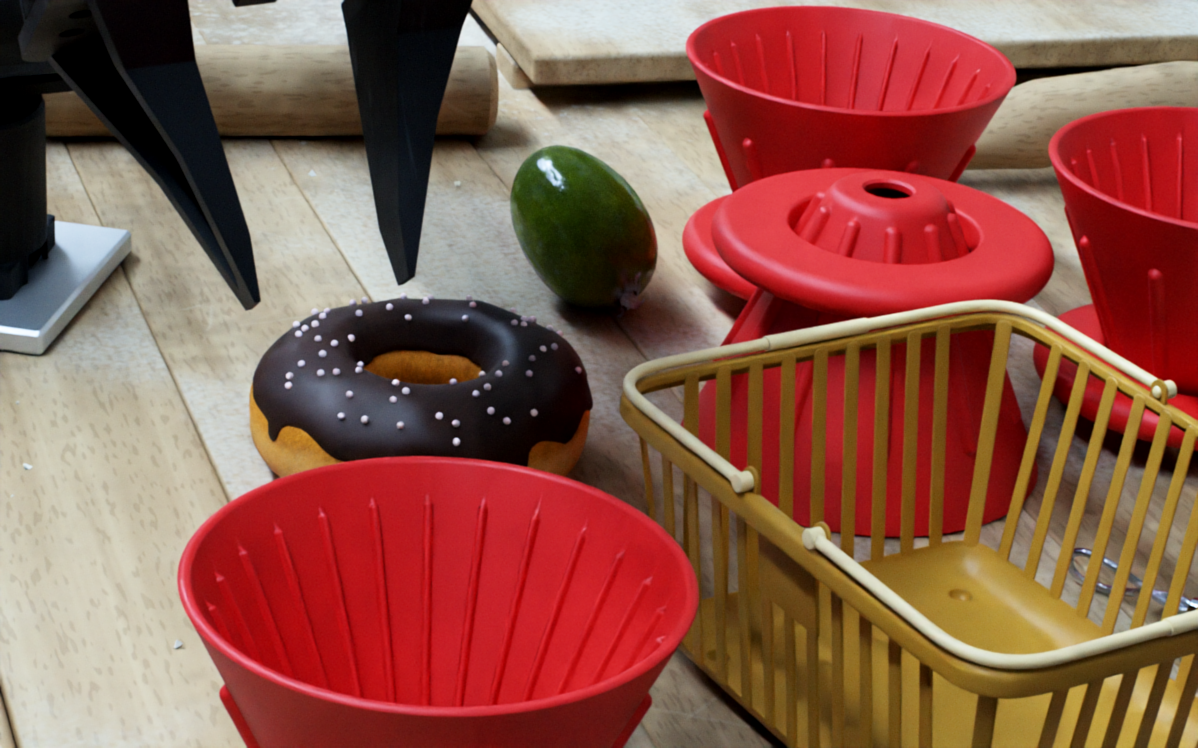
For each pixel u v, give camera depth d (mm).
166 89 626
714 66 982
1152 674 752
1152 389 749
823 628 777
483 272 997
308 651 649
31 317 913
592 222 949
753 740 728
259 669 572
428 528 661
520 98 1168
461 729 566
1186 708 657
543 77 1144
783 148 932
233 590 629
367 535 659
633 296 955
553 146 977
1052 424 916
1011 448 859
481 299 975
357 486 658
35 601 766
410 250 648
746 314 876
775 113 921
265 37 1217
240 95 1082
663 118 1158
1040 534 789
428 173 649
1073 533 777
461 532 663
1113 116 928
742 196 867
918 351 784
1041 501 865
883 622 637
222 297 961
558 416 822
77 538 800
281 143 1100
